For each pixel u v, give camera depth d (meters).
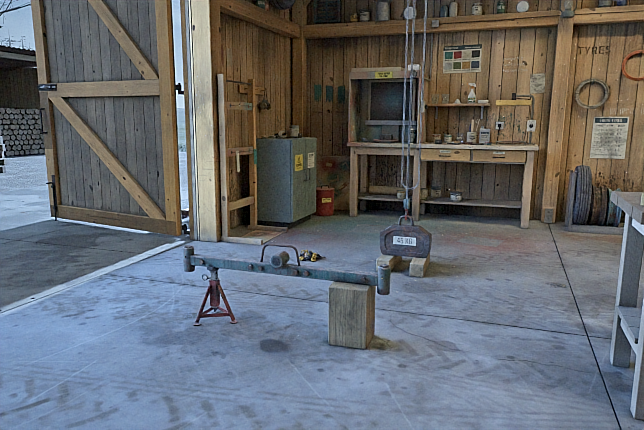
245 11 5.133
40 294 3.378
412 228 3.931
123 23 4.919
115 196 5.350
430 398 2.151
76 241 4.825
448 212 6.355
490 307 3.202
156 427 1.939
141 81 4.862
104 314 3.047
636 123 5.551
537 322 2.971
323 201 6.138
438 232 5.329
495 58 5.896
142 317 3.004
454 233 5.287
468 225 5.695
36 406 2.080
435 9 6.018
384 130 6.265
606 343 2.701
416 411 2.055
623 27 5.446
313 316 3.033
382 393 2.187
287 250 4.555
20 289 3.475
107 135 5.267
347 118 6.577
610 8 5.340
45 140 5.693
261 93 5.828
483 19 5.744
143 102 4.952
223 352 2.560
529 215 6.055
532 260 4.287
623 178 5.676
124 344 2.646
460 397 2.161
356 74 5.849
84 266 4.017
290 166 5.257
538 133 5.878
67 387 2.225
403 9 6.134
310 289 3.514
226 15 5.065
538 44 5.730
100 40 5.104
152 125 4.941
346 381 2.284
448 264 4.148
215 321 2.949
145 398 2.138
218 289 2.920
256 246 4.690
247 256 4.347
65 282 3.625
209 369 2.386
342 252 4.499
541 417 2.024
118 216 5.309
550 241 4.967
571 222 5.393
